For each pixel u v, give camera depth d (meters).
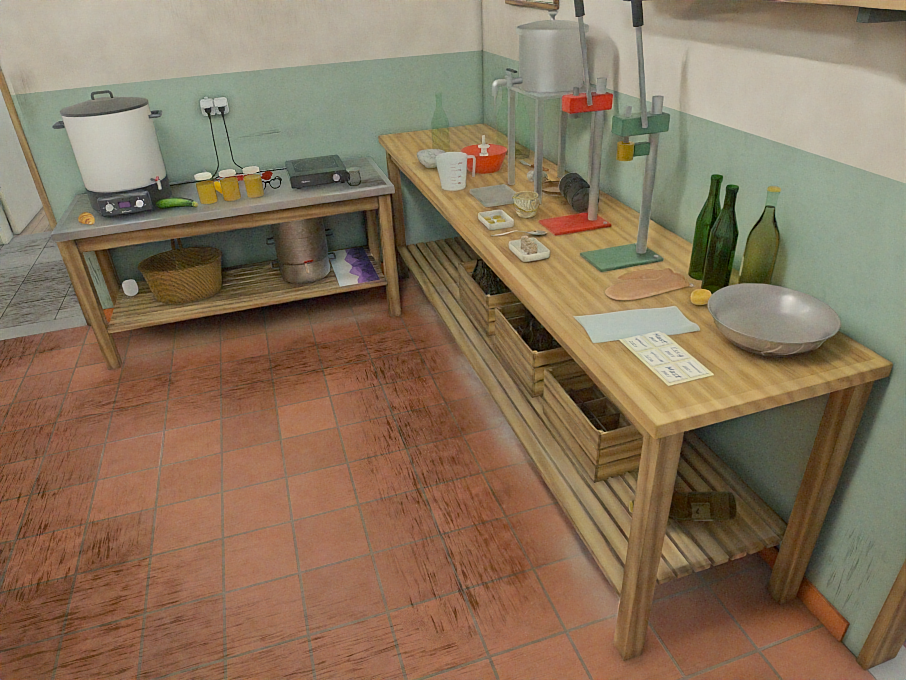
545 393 2.334
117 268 3.525
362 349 3.270
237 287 3.458
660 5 2.024
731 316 1.636
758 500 1.976
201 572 2.099
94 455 2.632
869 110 1.406
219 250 3.379
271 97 3.350
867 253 1.484
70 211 3.048
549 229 2.231
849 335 1.578
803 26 1.527
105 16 2.956
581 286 1.863
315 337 3.394
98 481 2.495
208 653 1.845
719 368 1.475
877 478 1.576
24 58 2.935
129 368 3.204
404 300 3.718
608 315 1.702
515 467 2.474
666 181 2.181
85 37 2.971
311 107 3.435
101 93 2.842
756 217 1.808
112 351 3.158
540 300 1.799
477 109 3.719
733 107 1.808
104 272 3.435
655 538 1.534
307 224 3.300
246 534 2.234
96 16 2.945
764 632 1.829
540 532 2.190
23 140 3.082
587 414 2.270
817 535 1.773
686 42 1.942
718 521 1.911
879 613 1.630
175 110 3.240
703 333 1.611
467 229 2.301
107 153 2.808
